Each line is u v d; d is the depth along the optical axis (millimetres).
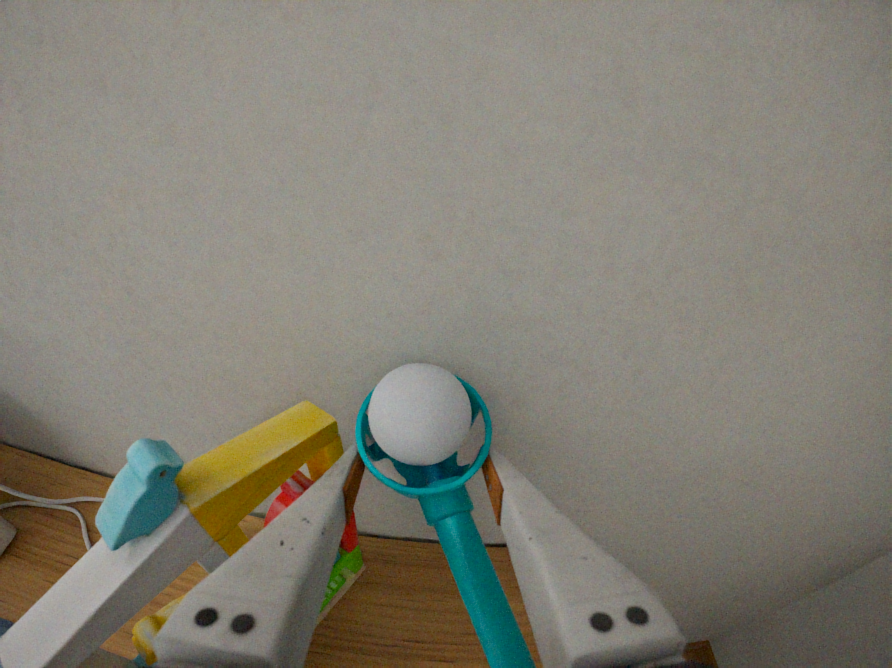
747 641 611
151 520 91
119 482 89
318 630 215
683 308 151
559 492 238
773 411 189
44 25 89
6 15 86
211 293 158
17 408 238
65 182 125
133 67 101
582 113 110
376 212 135
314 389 189
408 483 157
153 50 98
